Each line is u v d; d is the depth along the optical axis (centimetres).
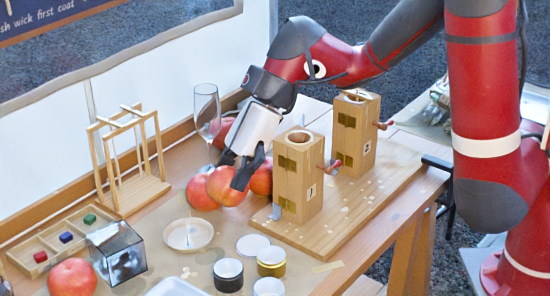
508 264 138.4
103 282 126.5
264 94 130.2
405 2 122.8
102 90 154.7
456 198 116.6
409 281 167.8
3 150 139.1
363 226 139.9
